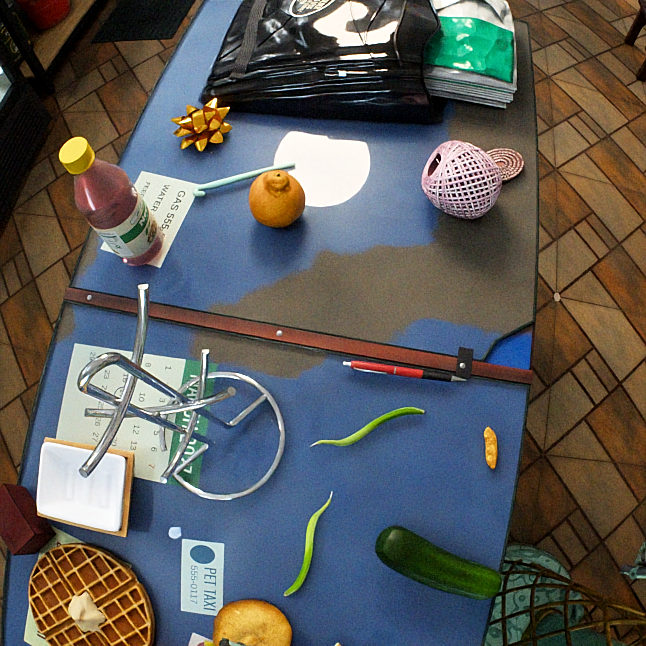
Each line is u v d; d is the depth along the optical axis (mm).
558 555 1338
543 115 1833
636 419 1455
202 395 471
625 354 1524
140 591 507
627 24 2064
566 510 1381
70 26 1942
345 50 645
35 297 1648
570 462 1427
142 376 318
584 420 1465
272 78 678
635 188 1724
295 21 668
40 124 1786
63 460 548
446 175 586
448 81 683
